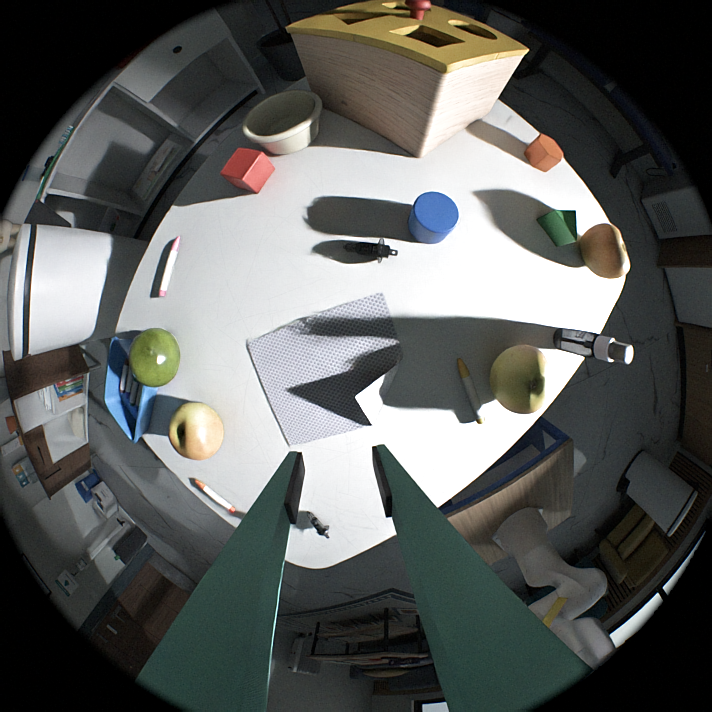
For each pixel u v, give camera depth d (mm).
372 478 263
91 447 1100
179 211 205
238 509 299
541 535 388
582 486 817
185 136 463
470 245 199
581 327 203
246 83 422
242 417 258
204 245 215
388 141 177
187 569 1347
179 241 211
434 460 252
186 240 214
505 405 193
